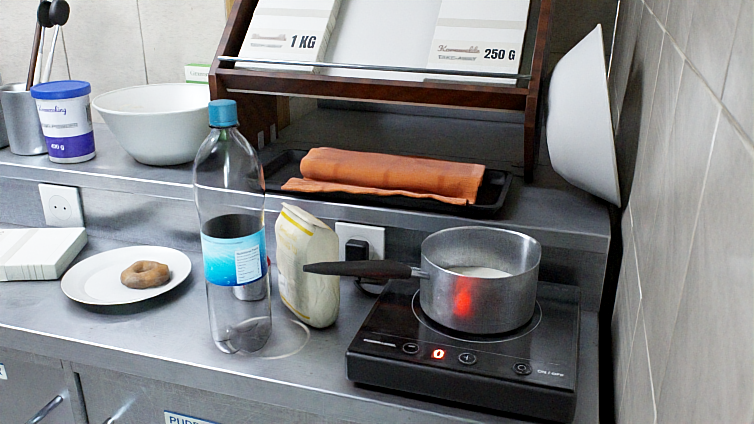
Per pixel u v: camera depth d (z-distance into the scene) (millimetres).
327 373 862
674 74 662
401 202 1038
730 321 347
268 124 1352
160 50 1404
